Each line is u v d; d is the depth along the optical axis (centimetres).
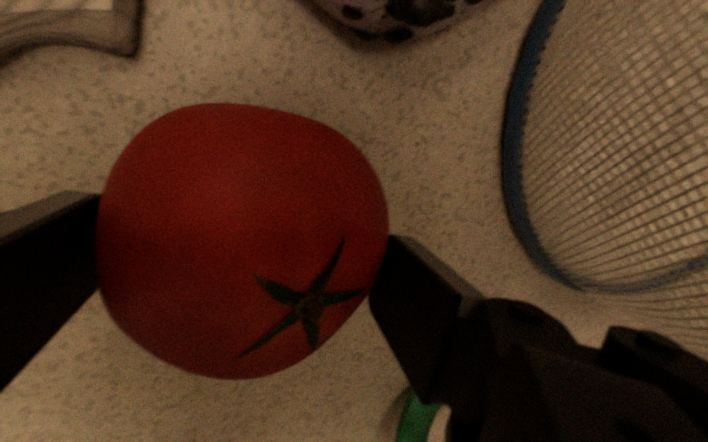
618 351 5.4
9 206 10.0
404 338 7.6
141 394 13.2
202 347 6.6
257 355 7.3
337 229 7.0
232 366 7.2
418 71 11.4
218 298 6.0
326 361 14.7
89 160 10.1
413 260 7.8
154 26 9.4
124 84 9.6
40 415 12.5
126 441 13.7
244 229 5.8
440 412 17.6
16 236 5.0
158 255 5.7
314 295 7.4
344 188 7.0
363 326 14.6
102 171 10.3
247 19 9.8
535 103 11.6
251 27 9.9
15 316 5.2
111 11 8.5
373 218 7.7
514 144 12.5
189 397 13.7
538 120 13.1
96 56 9.3
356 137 11.7
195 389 13.7
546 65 12.2
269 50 10.2
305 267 6.8
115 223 6.1
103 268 6.4
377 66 11.1
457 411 5.9
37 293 5.7
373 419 16.6
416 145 12.3
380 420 16.8
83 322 11.7
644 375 5.0
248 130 6.4
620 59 13.0
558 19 11.0
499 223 14.4
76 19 8.3
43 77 9.2
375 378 15.7
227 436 14.9
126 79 9.6
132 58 9.5
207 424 14.4
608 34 12.4
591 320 17.9
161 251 5.7
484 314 5.6
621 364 5.3
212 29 9.7
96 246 6.6
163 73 9.8
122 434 13.6
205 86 10.1
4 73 9.0
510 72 12.2
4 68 8.9
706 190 16.6
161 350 6.8
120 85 9.6
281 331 7.3
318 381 15.0
